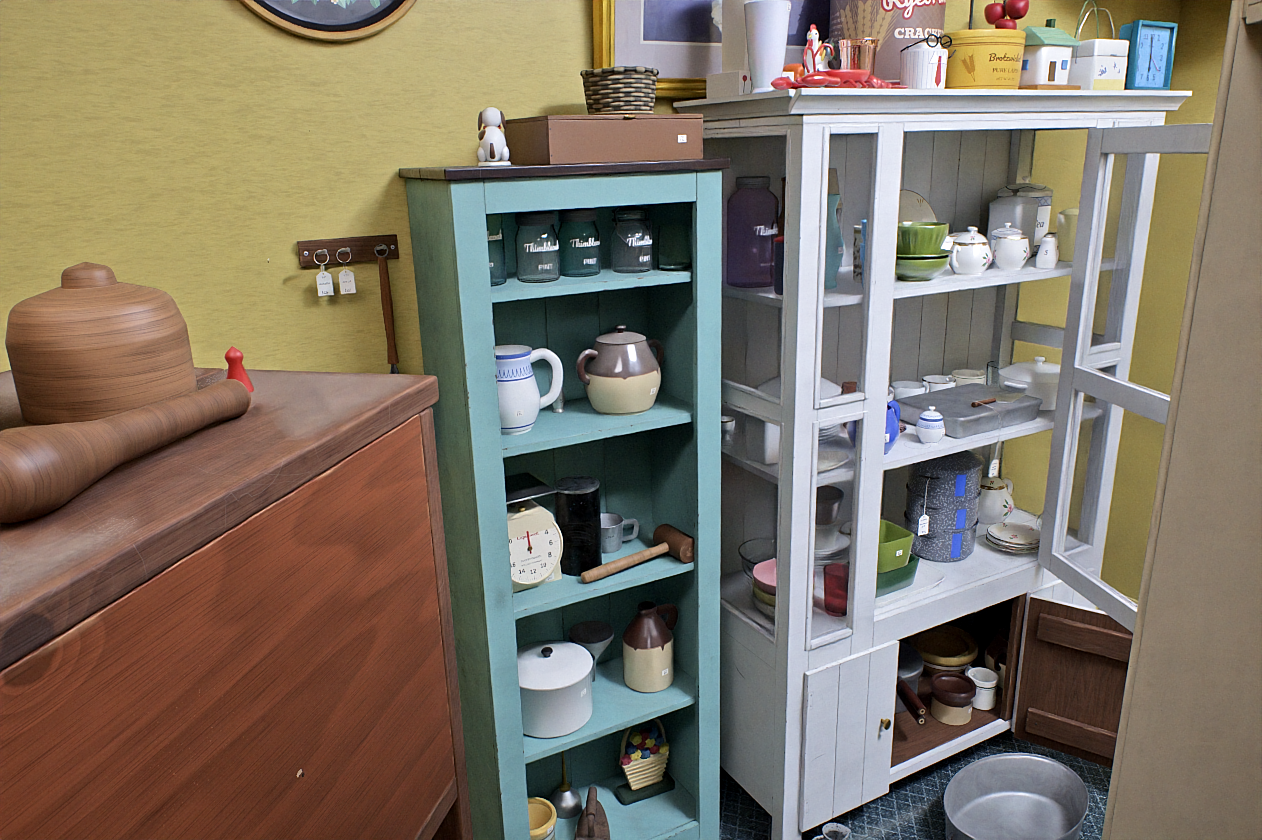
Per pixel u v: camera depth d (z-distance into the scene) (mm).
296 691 467
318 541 480
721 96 1890
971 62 1887
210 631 400
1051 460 2319
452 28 1753
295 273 1725
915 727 2510
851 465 1996
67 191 1519
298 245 1705
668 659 2145
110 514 383
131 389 518
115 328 508
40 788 318
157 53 1532
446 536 1944
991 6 2286
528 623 2153
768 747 2181
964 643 2767
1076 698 2383
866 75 1762
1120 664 2295
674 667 2254
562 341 2012
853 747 2202
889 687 2211
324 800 497
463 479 1759
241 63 1595
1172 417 933
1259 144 847
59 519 379
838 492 2404
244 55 1595
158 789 374
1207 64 2728
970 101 1859
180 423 461
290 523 455
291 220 1699
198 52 1560
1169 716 1029
